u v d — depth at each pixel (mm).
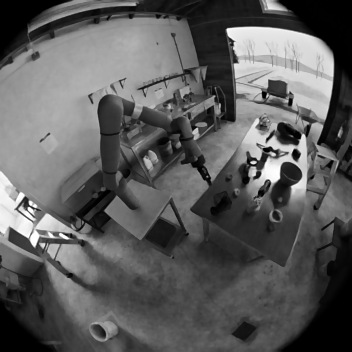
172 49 1760
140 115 460
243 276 971
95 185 1456
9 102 579
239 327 573
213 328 658
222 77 2272
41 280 1243
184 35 1694
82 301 1039
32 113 903
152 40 1433
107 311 951
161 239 1228
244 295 822
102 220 1769
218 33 1430
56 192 1533
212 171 2059
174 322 803
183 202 1826
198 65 2374
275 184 706
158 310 934
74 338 531
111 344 580
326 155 734
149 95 2002
